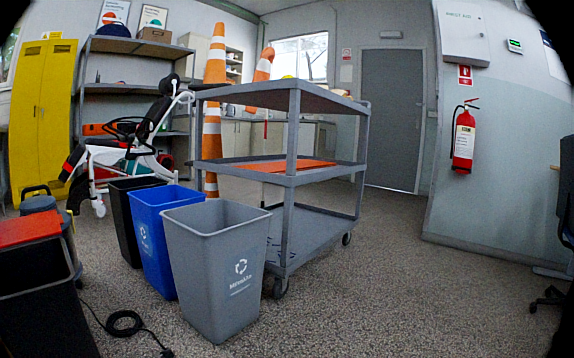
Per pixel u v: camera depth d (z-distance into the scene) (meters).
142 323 0.763
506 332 0.627
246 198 2.589
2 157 1.541
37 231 0.451
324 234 1.315
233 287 0.724
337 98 0.983
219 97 1.014
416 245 1.581
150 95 3.104
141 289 0.964
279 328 0.837
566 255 0.847
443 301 0.944
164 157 3.087
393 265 1.314
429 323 0.814
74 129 2.336
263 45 4.434
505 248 1.257
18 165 1.536
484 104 1.231
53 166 1.910
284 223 0.872
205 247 0.611
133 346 0.644
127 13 2.403
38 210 0.677
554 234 0.952
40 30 1.458
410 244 1.599
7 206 1.605
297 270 1.258
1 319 0.184
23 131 1.516
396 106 3.234
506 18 0.879
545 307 0.647
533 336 0.516
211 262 0.629
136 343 0.661
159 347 0.671
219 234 0.631
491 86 1.162
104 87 2.247
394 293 1.047
